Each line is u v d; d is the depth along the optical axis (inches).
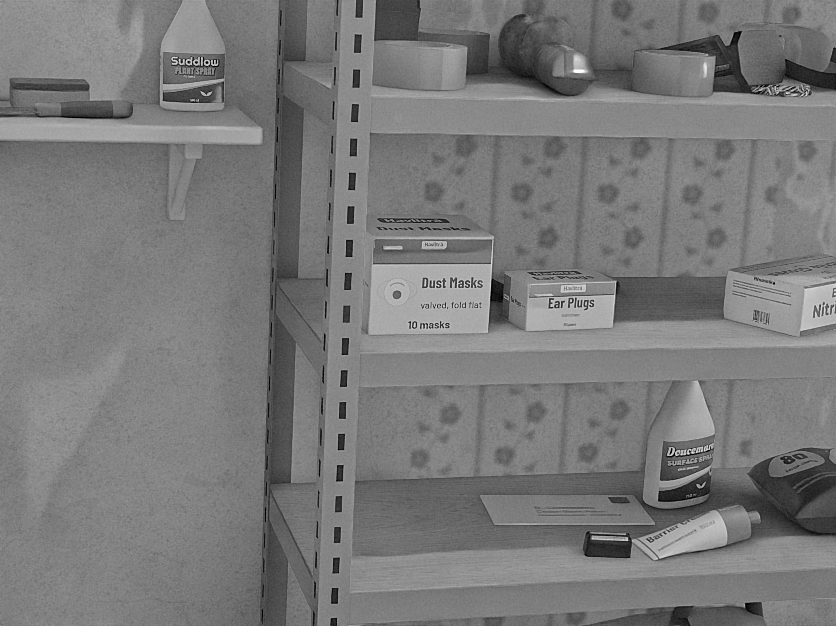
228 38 86.89
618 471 98.34
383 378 76.59
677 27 92.79
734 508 86.65
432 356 76.92
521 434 96.25
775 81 83.96
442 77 76.57
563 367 78.67
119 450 90.61
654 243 95.49
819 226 97.81
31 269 87.18
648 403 97.78
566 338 80.50
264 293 90.55
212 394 91.16
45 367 88.56
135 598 92.82
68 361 88.79
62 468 90.07
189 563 93.12
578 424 96.99
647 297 90.26
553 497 92.66
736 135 78.07
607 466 98.08
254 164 88.77
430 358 76.92
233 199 88.93
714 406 98.89
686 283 94.32
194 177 88.14
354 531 86.41
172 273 89.05
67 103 79.65
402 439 94.51
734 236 96.62
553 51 78.17
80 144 86.30
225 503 92.81
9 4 83.84
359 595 78.83
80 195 86.91
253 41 87.24
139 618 93.15
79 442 89.97
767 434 100.20
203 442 91.67
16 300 87.37
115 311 88.78
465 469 95.90
